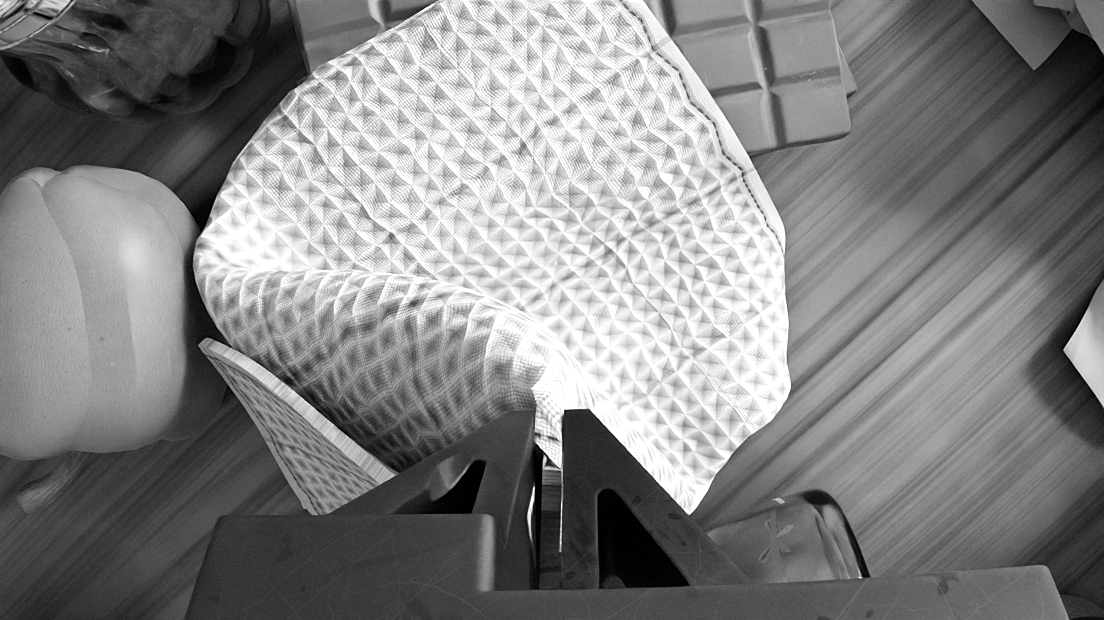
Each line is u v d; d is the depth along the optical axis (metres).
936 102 0.272
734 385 0.260
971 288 0.282
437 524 0.084
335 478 0.233
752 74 0.239
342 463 0.214
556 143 0.233
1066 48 0.271
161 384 0.214
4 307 0.194
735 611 0.074
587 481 0.118
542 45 0.224
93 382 0.206
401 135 0.228
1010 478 0.294
